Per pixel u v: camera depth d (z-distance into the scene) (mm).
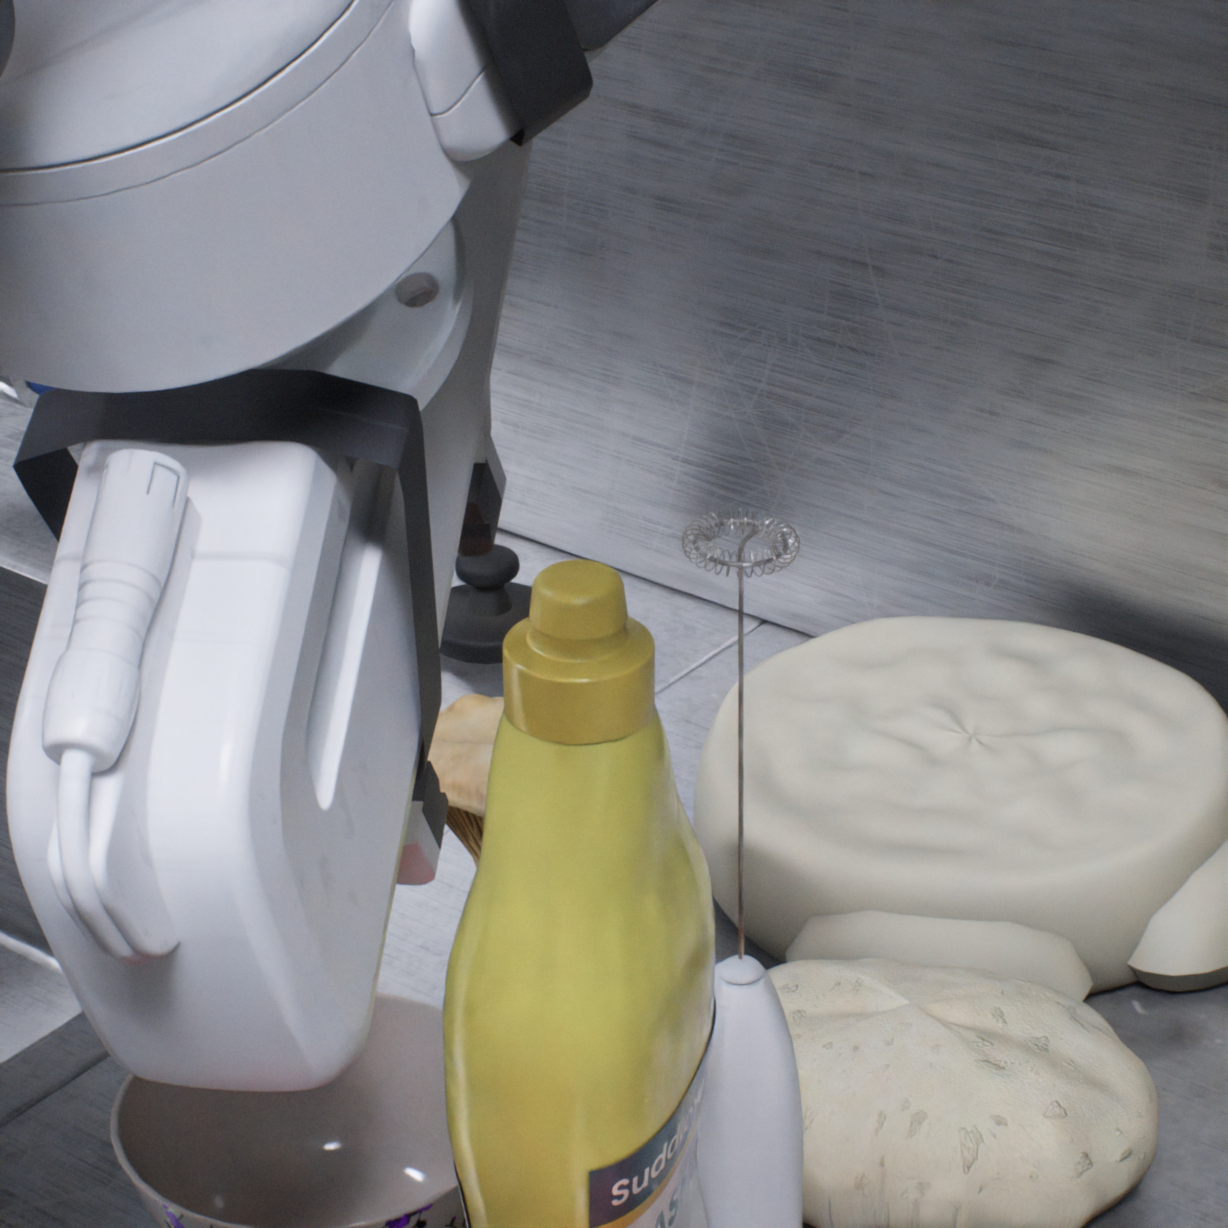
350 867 464
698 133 1046
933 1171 802
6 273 400
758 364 1068
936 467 1038
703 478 1104
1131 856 894
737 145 1038
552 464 1147
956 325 1011
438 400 504
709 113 1040
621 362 1107
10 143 378
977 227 992
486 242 529
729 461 1093
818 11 998
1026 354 999
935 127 987
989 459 1023
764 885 912
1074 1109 810
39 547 1172
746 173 1040
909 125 993
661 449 1111
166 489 426
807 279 1041
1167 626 1005
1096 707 968
